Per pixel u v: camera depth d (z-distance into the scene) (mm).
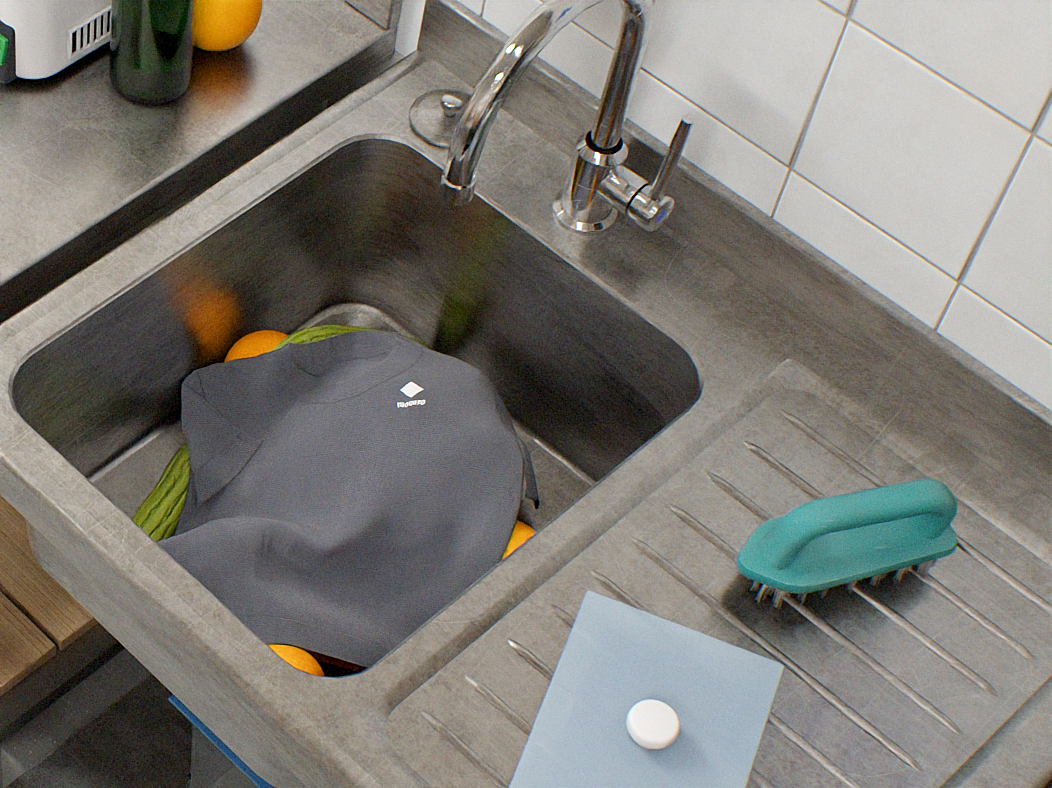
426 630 1566
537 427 1921
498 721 1528
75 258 1819
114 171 1840
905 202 1609
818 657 1561
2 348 1723
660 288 1764
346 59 1927
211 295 1860
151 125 1874
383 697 1532
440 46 1906
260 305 1928
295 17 1957
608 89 1697
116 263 1777
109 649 2433
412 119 1873
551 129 1851
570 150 1846
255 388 1881
